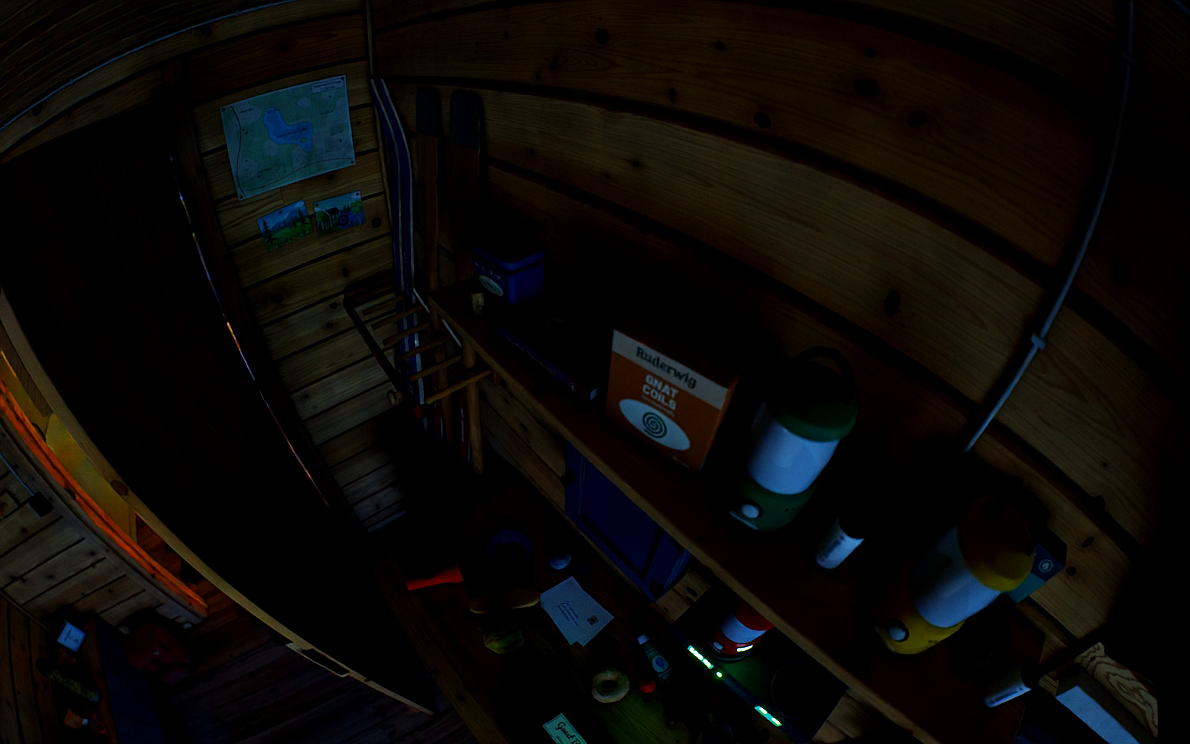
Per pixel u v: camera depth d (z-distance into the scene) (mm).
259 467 916
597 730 723
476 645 885
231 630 1433
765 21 304
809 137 331
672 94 420
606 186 560
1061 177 167
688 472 450
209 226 914
